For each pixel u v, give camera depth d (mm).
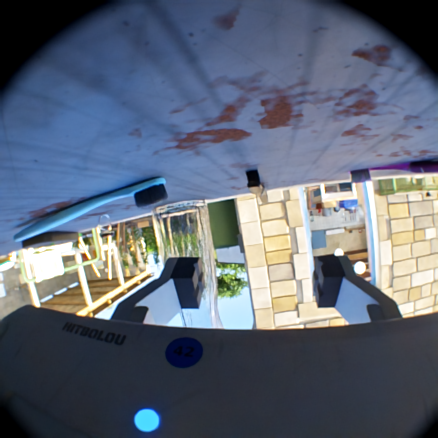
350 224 7502
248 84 53
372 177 329
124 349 59
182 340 61
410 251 2894
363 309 81
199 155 117
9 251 446
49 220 165
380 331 55
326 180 324
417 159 169
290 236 3240
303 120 83
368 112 72
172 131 78
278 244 3269
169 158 112
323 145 124
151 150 94
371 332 56
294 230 3218
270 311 3414
